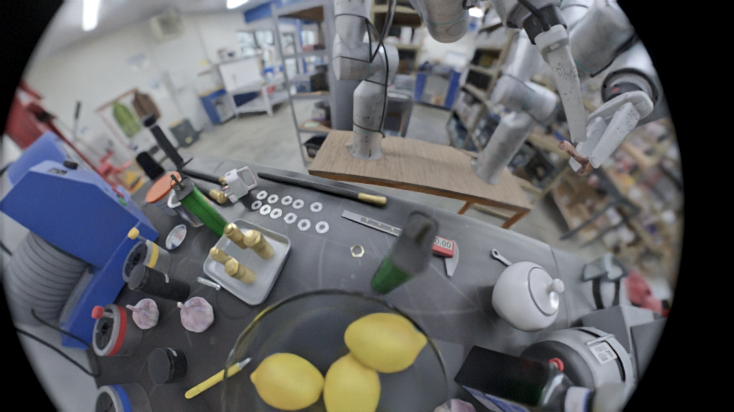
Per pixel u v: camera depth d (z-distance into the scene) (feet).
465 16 0.488
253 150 7.338
